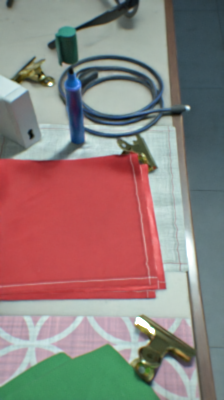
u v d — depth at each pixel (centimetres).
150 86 50.6
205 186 152.2
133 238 38.4
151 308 35.2
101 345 33.1
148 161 42.9
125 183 42.1
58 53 34.8
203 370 32.6
